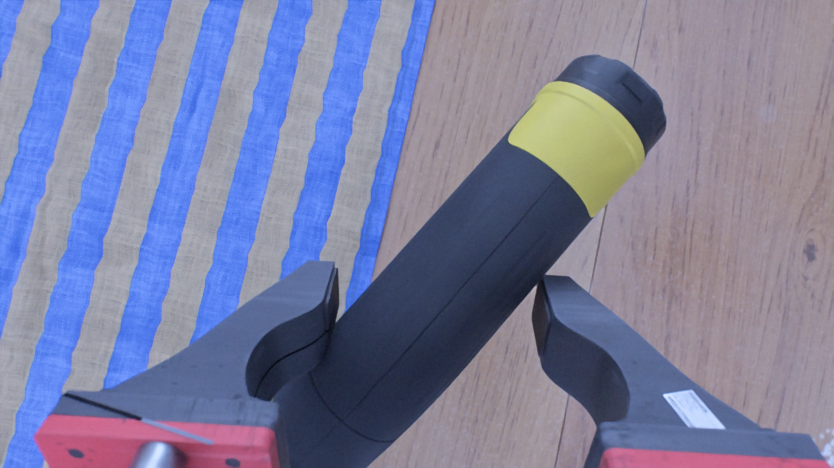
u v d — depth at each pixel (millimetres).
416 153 292
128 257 274
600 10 307
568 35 304
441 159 293
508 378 288
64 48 279
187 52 284
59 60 278
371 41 293
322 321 157
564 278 170
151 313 274
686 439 107
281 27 290
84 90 278
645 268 299
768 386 300
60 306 270
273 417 107
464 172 294
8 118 274
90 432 101
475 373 287
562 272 295
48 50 278
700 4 312
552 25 304
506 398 287
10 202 271
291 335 149
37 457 264
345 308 282
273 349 145
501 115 298
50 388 267
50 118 276
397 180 290
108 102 279
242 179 282
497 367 288
